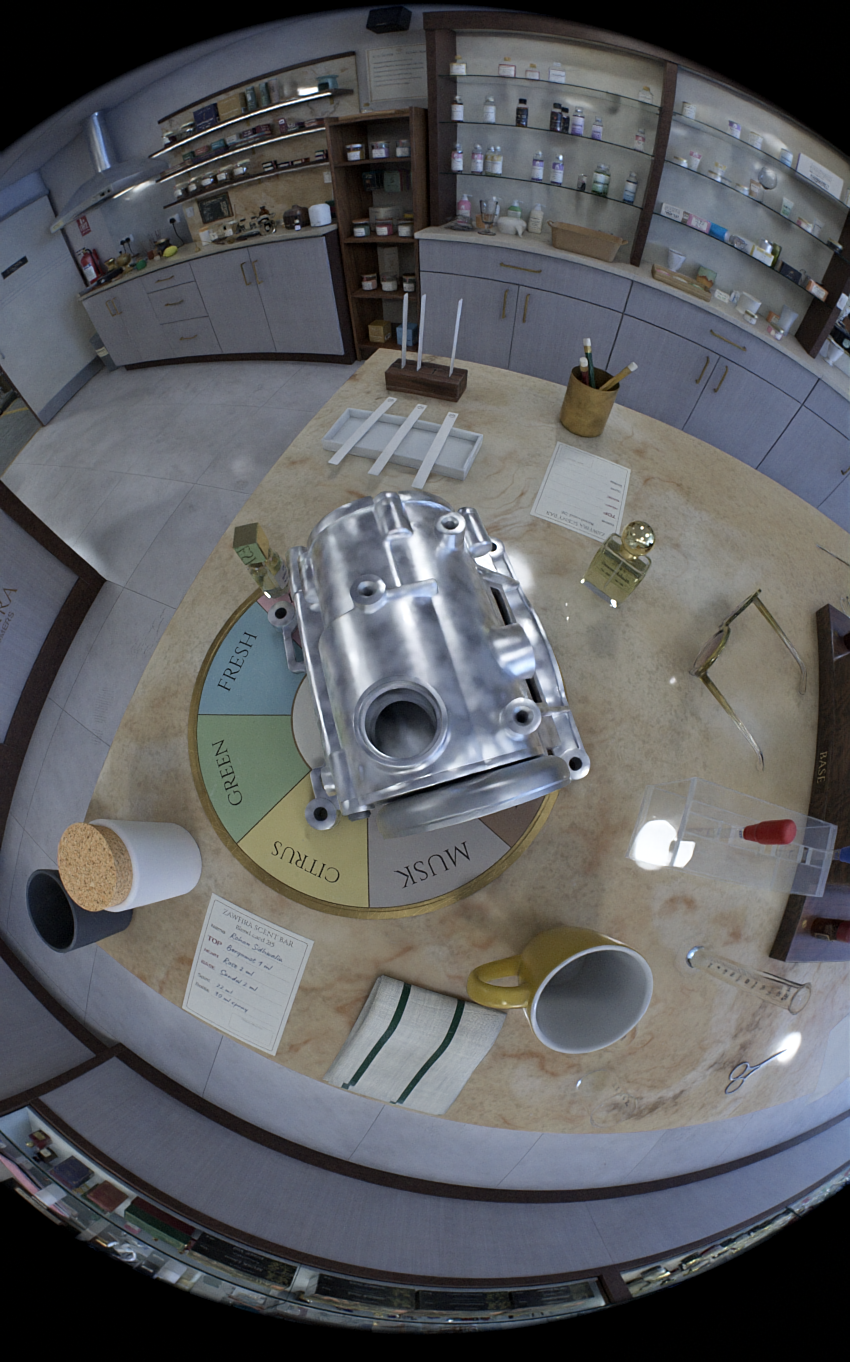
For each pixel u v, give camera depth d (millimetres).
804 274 605
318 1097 866
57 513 1723
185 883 300
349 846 337
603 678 381
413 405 515
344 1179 625
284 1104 844
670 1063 241
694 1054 241
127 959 290
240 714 376
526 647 268
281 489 467
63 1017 793
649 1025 264
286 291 1475
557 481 462
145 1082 738
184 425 1865
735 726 360
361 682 247
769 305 916
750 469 488
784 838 182
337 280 1426
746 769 345
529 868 327
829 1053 182
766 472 1468
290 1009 284
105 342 1877
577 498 453
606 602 408
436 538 287
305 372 1962
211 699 381
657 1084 232
